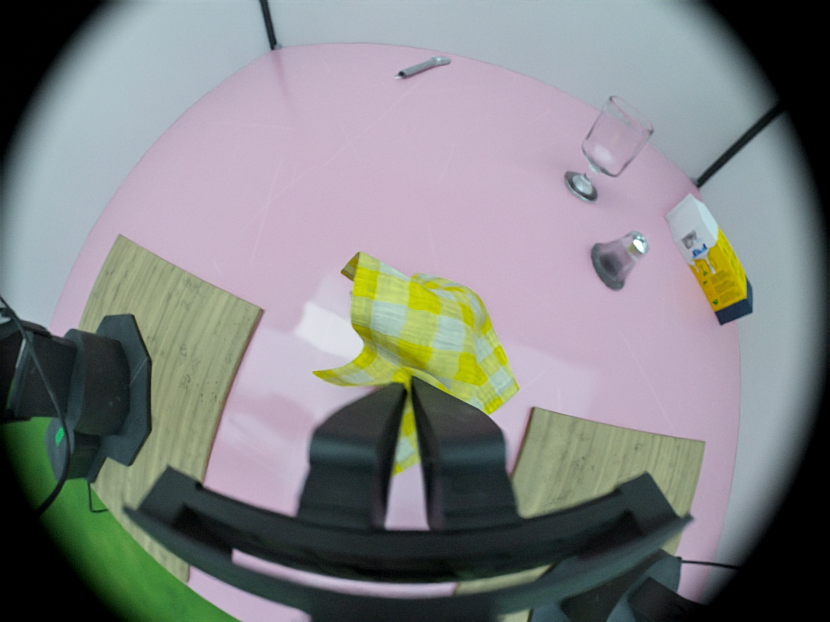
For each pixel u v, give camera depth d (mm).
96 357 150
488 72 472
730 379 238
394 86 412
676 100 292
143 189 322
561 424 219
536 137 377
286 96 402
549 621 119
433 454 71
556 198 326
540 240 299
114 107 217
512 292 273
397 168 326
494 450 62
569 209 321
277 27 469
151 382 208
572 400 236
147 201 310
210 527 51
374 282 151
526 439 215
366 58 474
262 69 477
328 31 493
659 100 328
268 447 211
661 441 205
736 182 274
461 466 61
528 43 398
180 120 405
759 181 199
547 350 254
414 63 465
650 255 309
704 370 246
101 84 161
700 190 428
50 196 163
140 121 303
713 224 248
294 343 246
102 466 152
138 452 174
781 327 156
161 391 207
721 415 216
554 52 389
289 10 409
